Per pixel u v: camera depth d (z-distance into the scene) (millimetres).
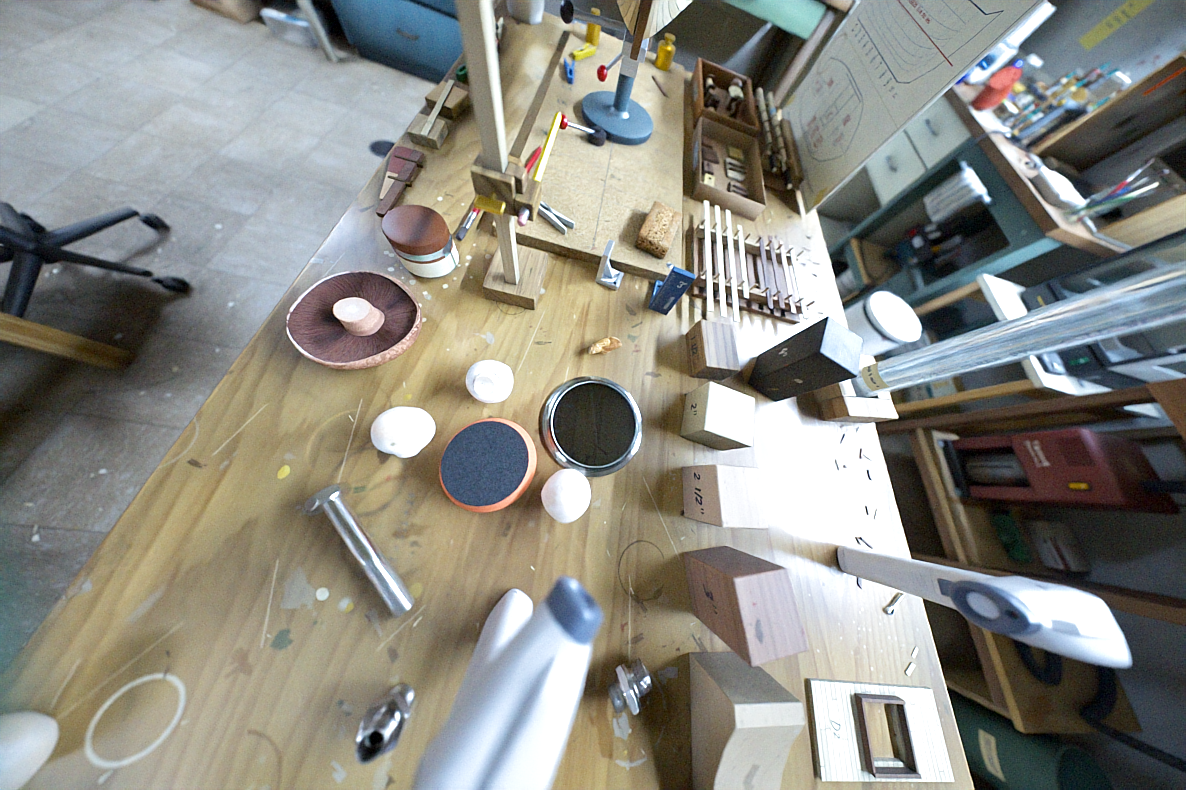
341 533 202
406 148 367
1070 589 174
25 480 717
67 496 724
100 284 909
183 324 921
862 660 269
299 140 1292
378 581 198
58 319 852
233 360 916
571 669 103
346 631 197
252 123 1267
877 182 1507
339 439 238
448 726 102
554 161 406
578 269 366
